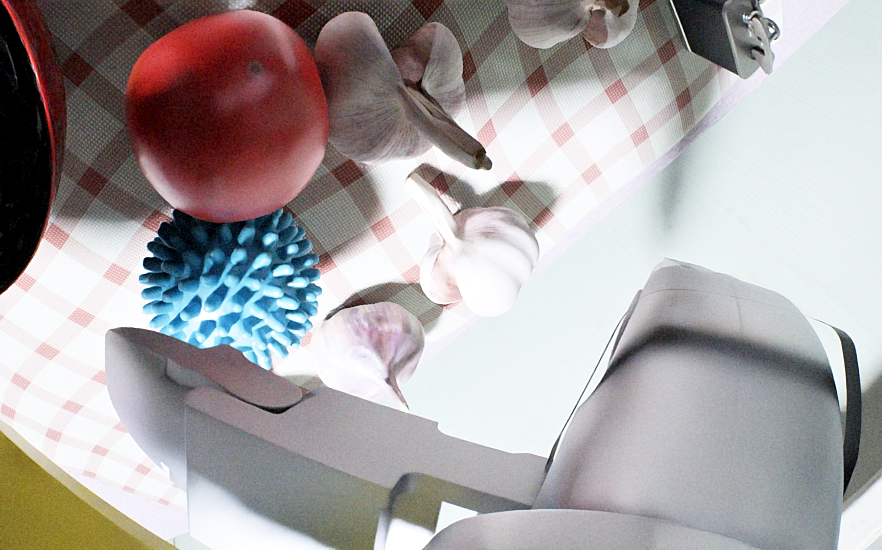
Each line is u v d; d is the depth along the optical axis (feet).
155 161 0.364
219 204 0.395
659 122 0.816
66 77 0.455
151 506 1.041
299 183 0.448
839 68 0.922
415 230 0.787
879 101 0.824
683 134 0.855
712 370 0.179
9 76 0.387
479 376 1.132
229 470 0.211
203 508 0.221
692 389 0.173
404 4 0.555
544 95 0.706
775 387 0.166
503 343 1.139
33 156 0.423
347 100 0.477
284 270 0.517
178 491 1.028
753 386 0.168
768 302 0.242
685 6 0.622
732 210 0.954
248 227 0.498
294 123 0.391
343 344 0.746
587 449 0.165
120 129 0.522
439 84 0.506
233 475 0.211
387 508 0.190
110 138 0.523
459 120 0.687
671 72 0.753
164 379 0.255
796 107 0.959
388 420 0.246
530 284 1.178
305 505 0.201
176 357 0.259
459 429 1.090
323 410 0.242
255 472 0.206
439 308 0.923
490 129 0.714
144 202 0.592
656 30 0.691
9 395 0.684
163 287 0.501
